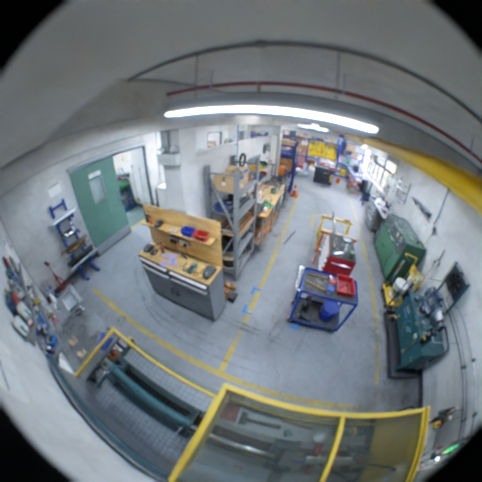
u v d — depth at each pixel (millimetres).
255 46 574
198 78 1249
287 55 686
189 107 796
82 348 1160
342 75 809
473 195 338
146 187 5129
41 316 843
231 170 2667
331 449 441
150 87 1060
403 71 375
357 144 8802
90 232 3196
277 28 89
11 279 689
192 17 67
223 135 7819
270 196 4373
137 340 2189
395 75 480
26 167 419
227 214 2669
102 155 2963
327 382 1845
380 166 6220
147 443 598
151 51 116
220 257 2298
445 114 523
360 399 1536
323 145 9855
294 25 80
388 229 3663
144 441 603
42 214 1966
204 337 2412
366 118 585
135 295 2864
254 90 1908
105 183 3292
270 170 5943
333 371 1969
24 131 135
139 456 342
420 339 1413
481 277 948
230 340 2408
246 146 3552
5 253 833
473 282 1102
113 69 128
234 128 8571
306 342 2389
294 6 51
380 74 560
